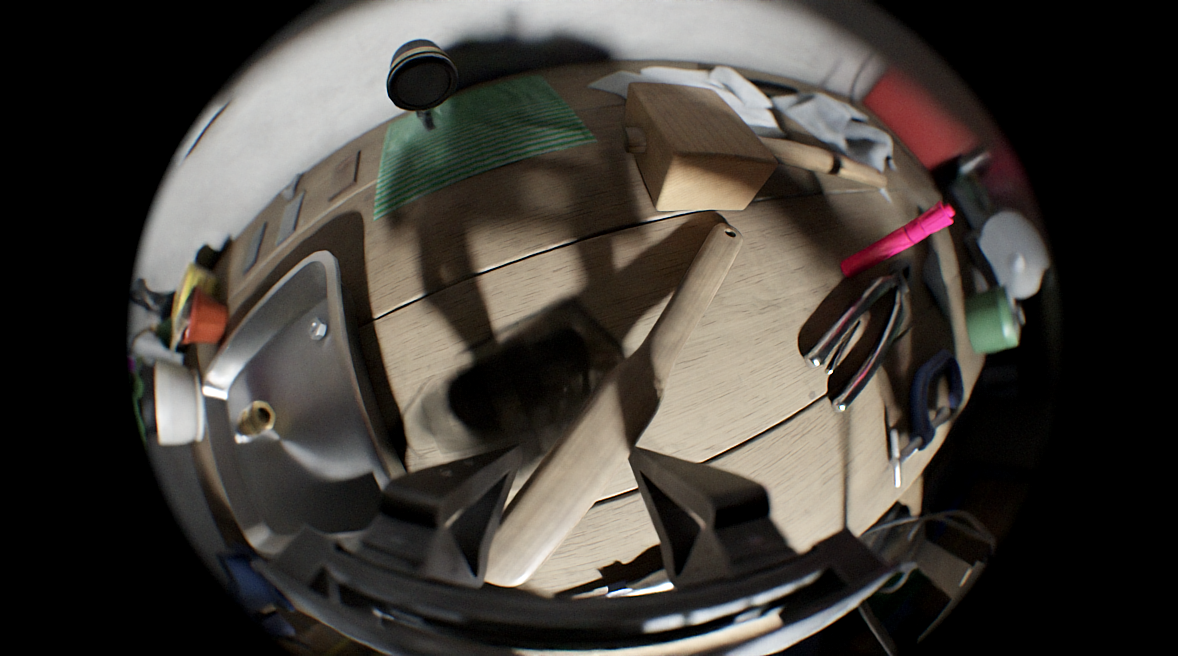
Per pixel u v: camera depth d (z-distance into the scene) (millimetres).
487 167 196
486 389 160
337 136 205
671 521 88
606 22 182
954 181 404
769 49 222
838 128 227
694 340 168
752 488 63
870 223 198
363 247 182
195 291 108
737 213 190
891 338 155
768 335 170
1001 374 710
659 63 256
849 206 201
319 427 149
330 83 118
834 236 190
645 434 156
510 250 180
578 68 245
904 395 160
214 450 96
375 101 190
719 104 143
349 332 149
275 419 146
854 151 222
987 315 132
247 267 176
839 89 293
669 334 137
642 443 155
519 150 201
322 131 180
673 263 179
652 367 130
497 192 191
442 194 192
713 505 59
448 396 159
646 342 136
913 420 145
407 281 175
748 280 177
